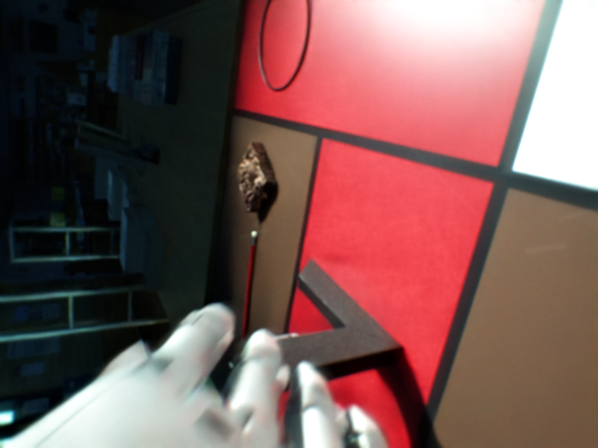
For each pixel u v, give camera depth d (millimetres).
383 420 393
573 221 246
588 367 239
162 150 1299
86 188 6069
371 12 406
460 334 317
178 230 1127
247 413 83
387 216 388
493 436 292
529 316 270
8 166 11472
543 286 262
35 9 10553
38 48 10869
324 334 361
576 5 243
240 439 59
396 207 378
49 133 11525
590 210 238
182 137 1088
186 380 78
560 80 252
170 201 1207
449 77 325
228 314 139
